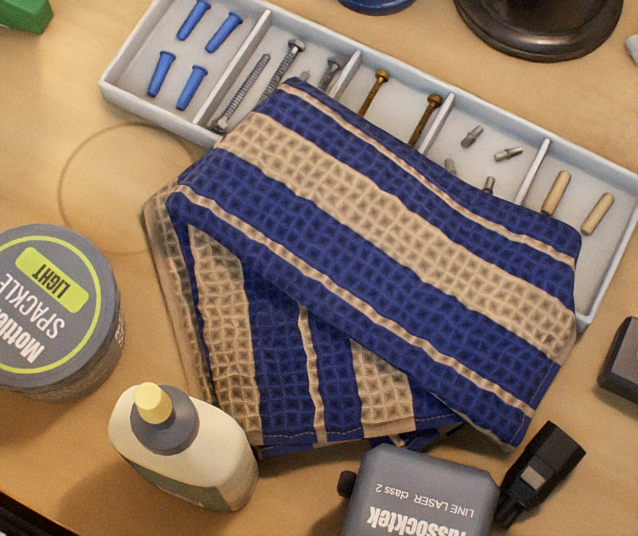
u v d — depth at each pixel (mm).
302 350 591
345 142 602
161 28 690
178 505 595
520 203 633
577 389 611
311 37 680
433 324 583
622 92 673
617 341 595
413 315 584
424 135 661
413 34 689
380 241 591
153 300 634
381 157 603
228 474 503
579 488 593
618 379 587
